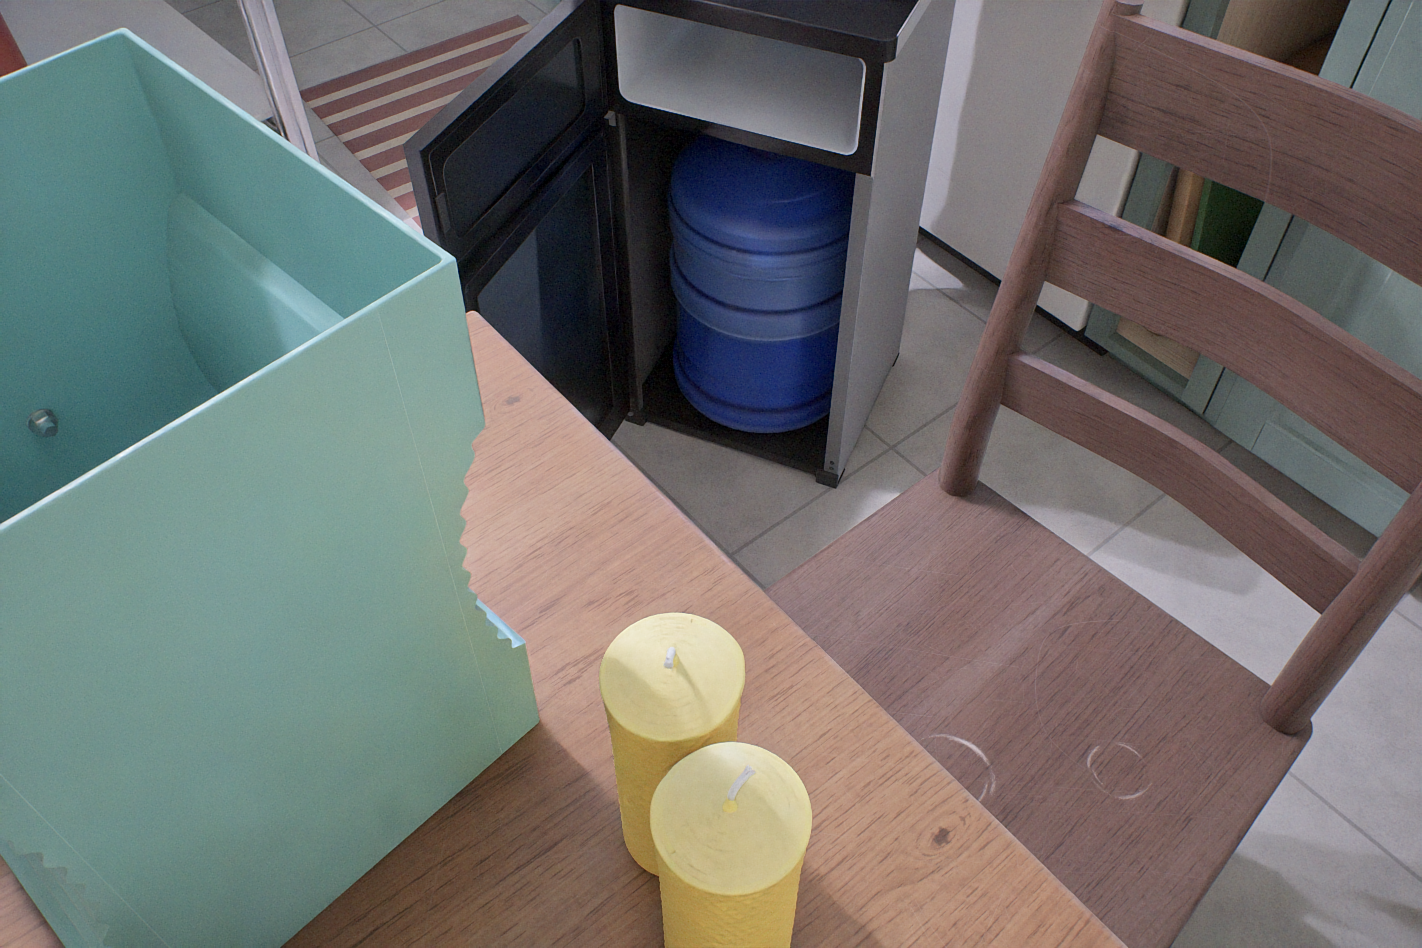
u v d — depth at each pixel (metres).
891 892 0.556
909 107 1.360
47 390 0.544
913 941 0.542
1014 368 0.986
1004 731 0.942
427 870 0.563
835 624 1.008
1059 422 0.989
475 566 0.678
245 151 0.461
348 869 0.547
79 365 0.550
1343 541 1.627
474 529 0.696
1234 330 0.854
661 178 1.610
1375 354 0.783
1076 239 0.897
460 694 0.539
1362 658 1.507
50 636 0.348
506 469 0.726
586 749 0.604
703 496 1.678
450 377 0.419
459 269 1.194
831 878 0.561
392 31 2.498
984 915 0.549
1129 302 0.901
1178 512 1.660
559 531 0.695
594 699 0.623
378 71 2.393
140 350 0.570
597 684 0.628
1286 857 1.338
